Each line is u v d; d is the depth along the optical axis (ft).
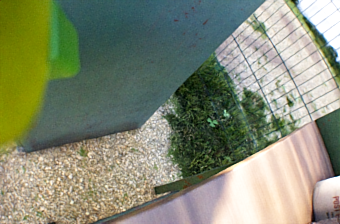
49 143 2.716
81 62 1.435
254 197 0.740
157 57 1.816
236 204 0.684
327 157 1.254
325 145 1.290
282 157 0.932
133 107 2.754
